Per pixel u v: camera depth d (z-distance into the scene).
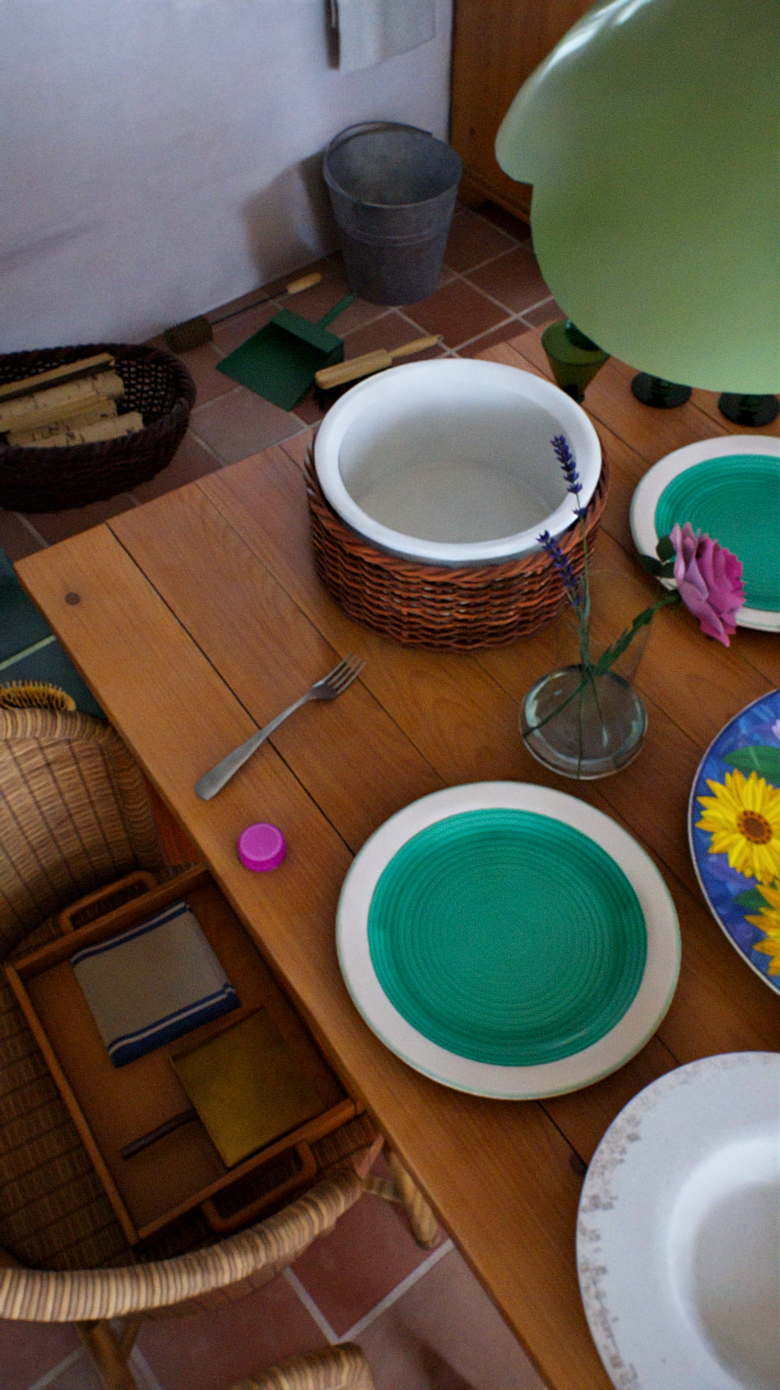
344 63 2.431
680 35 0.355
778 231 0.319
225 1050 1.227
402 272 2.623
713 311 0.328
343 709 1.088
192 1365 1.457
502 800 1.000
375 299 2.703
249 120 2.457
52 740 1.194
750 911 0.926
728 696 1.094
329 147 2.546
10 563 1.661
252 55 2.367
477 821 0.998
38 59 2.103
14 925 1.307
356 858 0.965
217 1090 1.203
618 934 0.943
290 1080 1.208
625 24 0.373
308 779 1.043
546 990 0.917
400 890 0.966
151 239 2.485
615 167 0.346
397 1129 0.864
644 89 0.351
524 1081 0.858
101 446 2.201
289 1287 1.506
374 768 1.049
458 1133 0.862
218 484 1.265
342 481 1.154
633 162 0.343
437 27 2.618
